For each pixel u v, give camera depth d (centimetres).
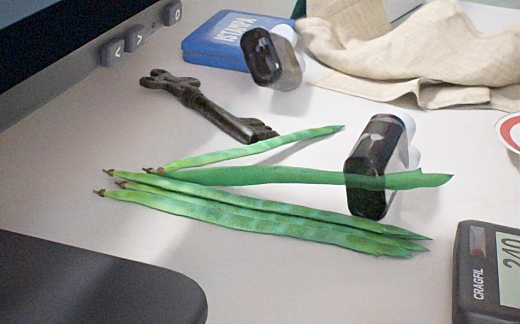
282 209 57.5
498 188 64.8
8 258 49.2
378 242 55.5
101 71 78.7
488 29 98.6
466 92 78.5
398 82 80.1
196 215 57.3
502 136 68.8
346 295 51.3
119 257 50.2
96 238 54.6
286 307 49.8
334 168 65.5
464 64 80.1
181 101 74.2
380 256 55.3
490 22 101.0
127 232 55.5
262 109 74.1
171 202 58.1
